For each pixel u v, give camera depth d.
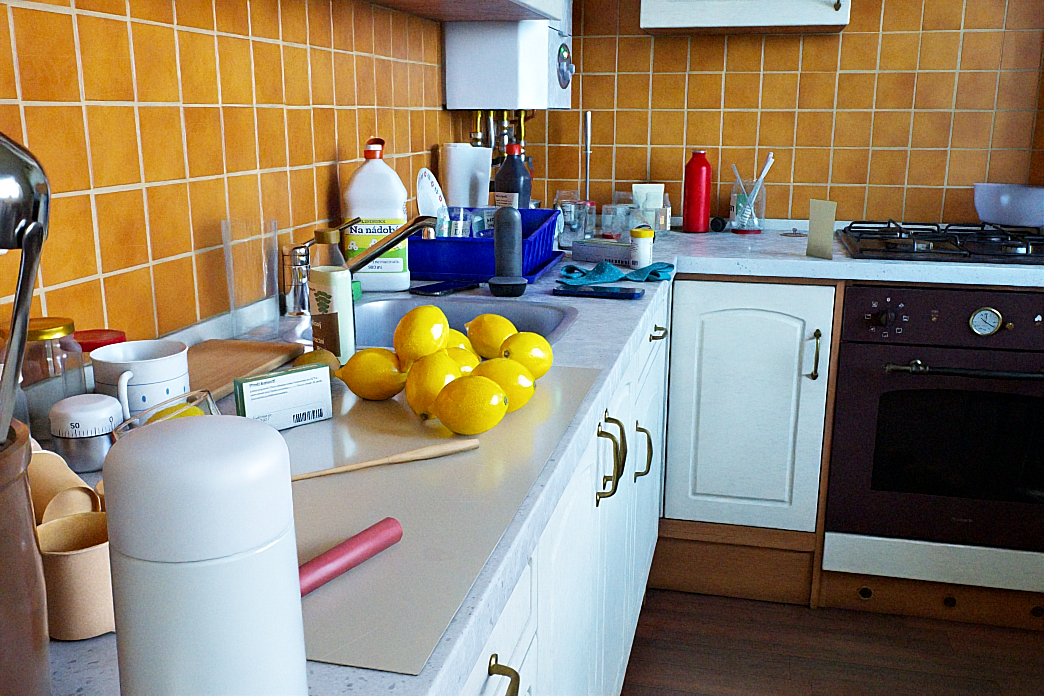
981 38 2.506
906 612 2.337
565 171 2.837
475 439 0.940
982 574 2.251
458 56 2.329
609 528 1.462
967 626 2.293
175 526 0.377
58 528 0.630
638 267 2.031
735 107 2.686
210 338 1.370
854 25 2.568
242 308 1.476
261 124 1.511
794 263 2.173
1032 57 2.490
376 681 0.561
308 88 1.662
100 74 1.135
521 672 0.890
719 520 2.378
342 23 1.781
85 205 1.123
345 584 0.673
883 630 2.274
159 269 1.272
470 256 1.883
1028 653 2.179
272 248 1.570
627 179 2.801
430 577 0.684
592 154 2.807
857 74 2.595
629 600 1.818
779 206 2.721
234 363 1.215
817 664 2.133
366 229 1.746
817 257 2.218
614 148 2.790
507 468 0.894
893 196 2.645
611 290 1.737
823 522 2.318
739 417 2.306
